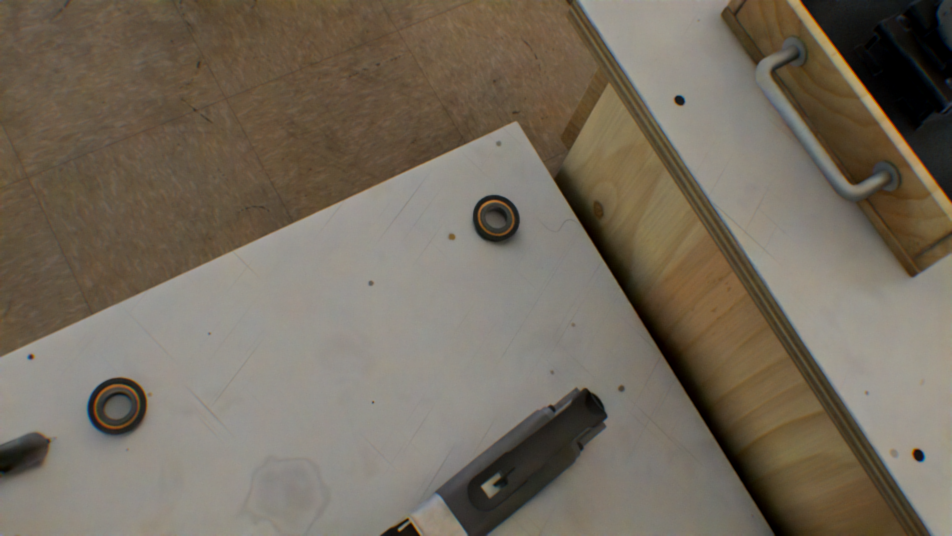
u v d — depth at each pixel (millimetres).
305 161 1572
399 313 700
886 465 569
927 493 566
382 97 1645
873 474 581
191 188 1516
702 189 613
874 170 605
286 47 1642
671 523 685
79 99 1532
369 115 1627
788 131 642
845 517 643
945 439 582
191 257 1475
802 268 605
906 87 649
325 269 701
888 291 612
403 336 695
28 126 1498
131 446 630
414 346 694
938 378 596
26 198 1457
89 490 615
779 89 602
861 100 594
